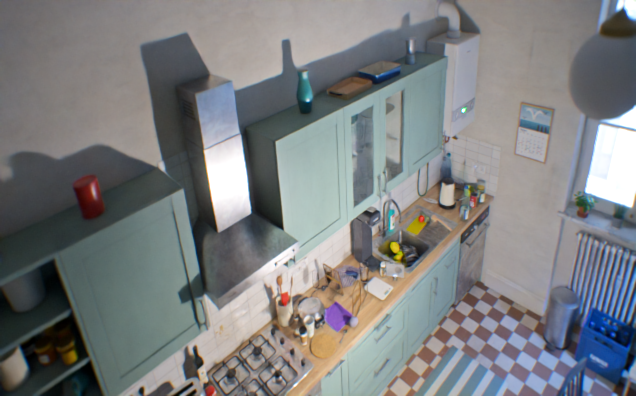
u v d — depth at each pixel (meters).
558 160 3.674
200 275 2.221
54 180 1.898
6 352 1.760
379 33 3.298
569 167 3.619
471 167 4.376
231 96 2.187
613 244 3.635
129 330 2.004
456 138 4.244
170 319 2.159
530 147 3.820
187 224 2.088
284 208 2.551
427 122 3.534
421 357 3.982
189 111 2.153
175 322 2.186
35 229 1.836
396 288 3.333
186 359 2.690
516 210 4.131
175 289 2.138
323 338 2.980
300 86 2.614
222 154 2.229
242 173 2.355
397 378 3.823
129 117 2.074
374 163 3.111
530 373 3.730
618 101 1.314
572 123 3.495
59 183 1.916
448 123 3.863
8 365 1.739
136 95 2.072
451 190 4.102
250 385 2.725
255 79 2.563
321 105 2.781
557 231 3.871
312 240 2.813
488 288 4.627
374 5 3.177
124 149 2.094
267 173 2.545
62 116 1.859
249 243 2.366
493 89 3.944
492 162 4.171
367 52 3.250
